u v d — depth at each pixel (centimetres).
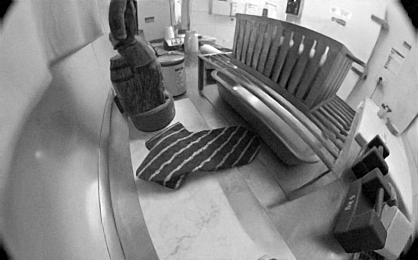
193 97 35.2
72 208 8.2
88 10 7.3
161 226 15.0
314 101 13.6
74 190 9.8
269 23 14.2
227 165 20.8
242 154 22.7
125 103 20.7
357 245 6.6
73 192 9.5
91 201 12.2
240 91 37.0
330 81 12.0
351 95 97.0
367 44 48.4
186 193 18.5
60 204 6.7
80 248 6.0
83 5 6.0
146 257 11.9
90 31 8.8
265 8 219.9
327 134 13.6
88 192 12.4
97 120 22.4
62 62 10.8
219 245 13.6
